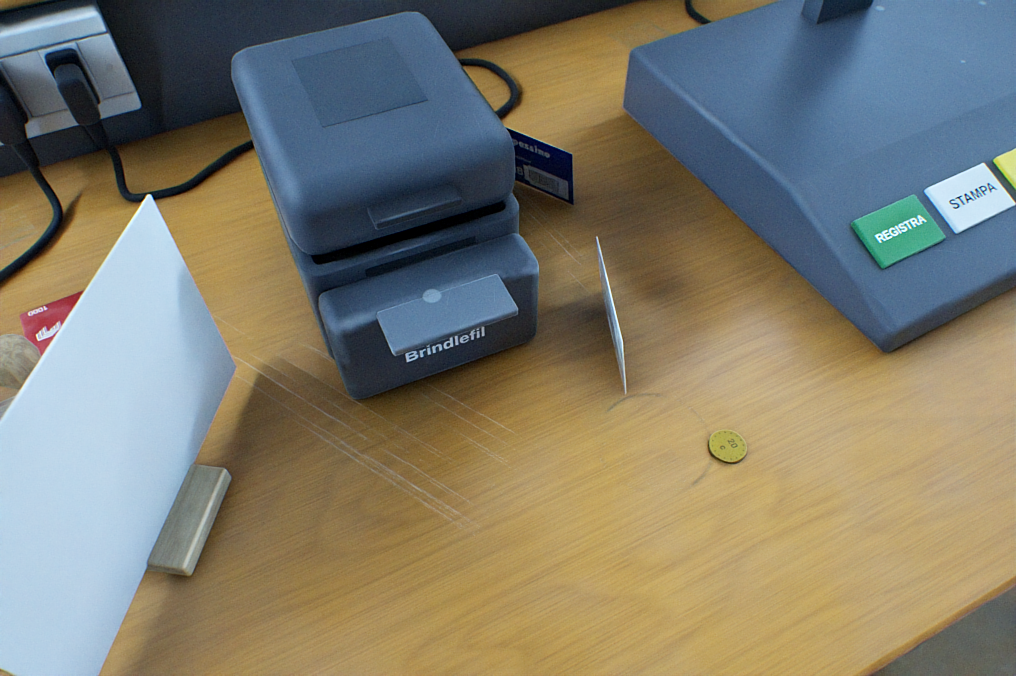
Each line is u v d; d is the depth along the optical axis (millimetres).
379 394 470
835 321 504
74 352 319
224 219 566
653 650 377
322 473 437
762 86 560
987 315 507
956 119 536
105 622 363
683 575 400
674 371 480
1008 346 491
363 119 410
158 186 589
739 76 568
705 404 465
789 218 507
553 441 449
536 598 393
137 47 570
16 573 299
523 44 708
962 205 503
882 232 485
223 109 636
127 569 376
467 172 403
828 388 472
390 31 463
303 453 445
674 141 588
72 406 321
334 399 468
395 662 374
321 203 381
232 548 410
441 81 431
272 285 526
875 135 524
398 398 468
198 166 603
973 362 483
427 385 474
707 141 552
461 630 383
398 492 430
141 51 574
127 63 575
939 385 473
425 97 421
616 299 517
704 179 573
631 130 629
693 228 558
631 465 440
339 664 373
